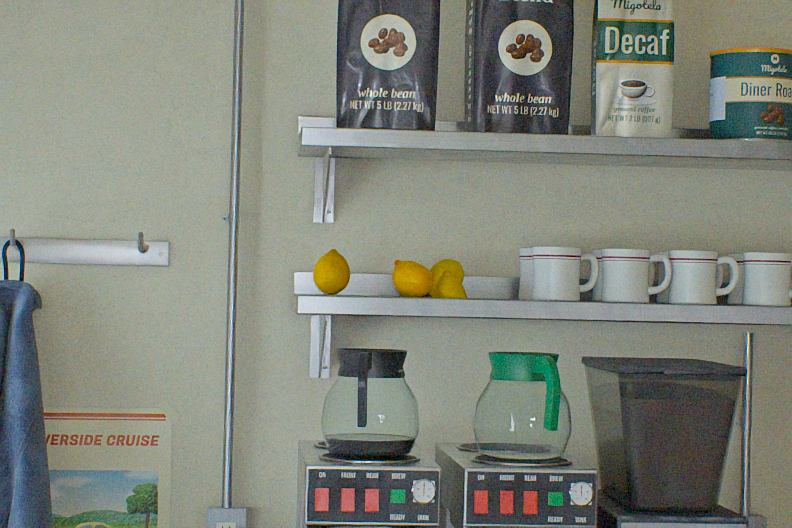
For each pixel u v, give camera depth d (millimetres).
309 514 2766
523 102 3184
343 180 3330
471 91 3194
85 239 3288
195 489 3302
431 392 3339
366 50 3153
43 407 3281
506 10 3177
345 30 3157
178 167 3306
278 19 3324
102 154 3296
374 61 3152
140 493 3294
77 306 3289
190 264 3306
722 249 3385
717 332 3382
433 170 3343
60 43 3292
